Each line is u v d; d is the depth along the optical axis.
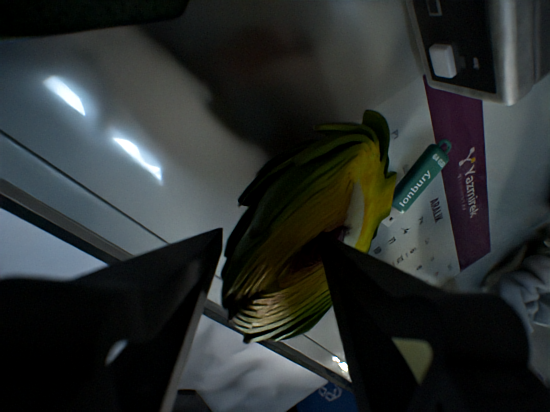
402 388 0.085
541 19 0.097
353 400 1.575
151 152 0.135
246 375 0.473
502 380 0.053
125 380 0.073
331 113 0.156
